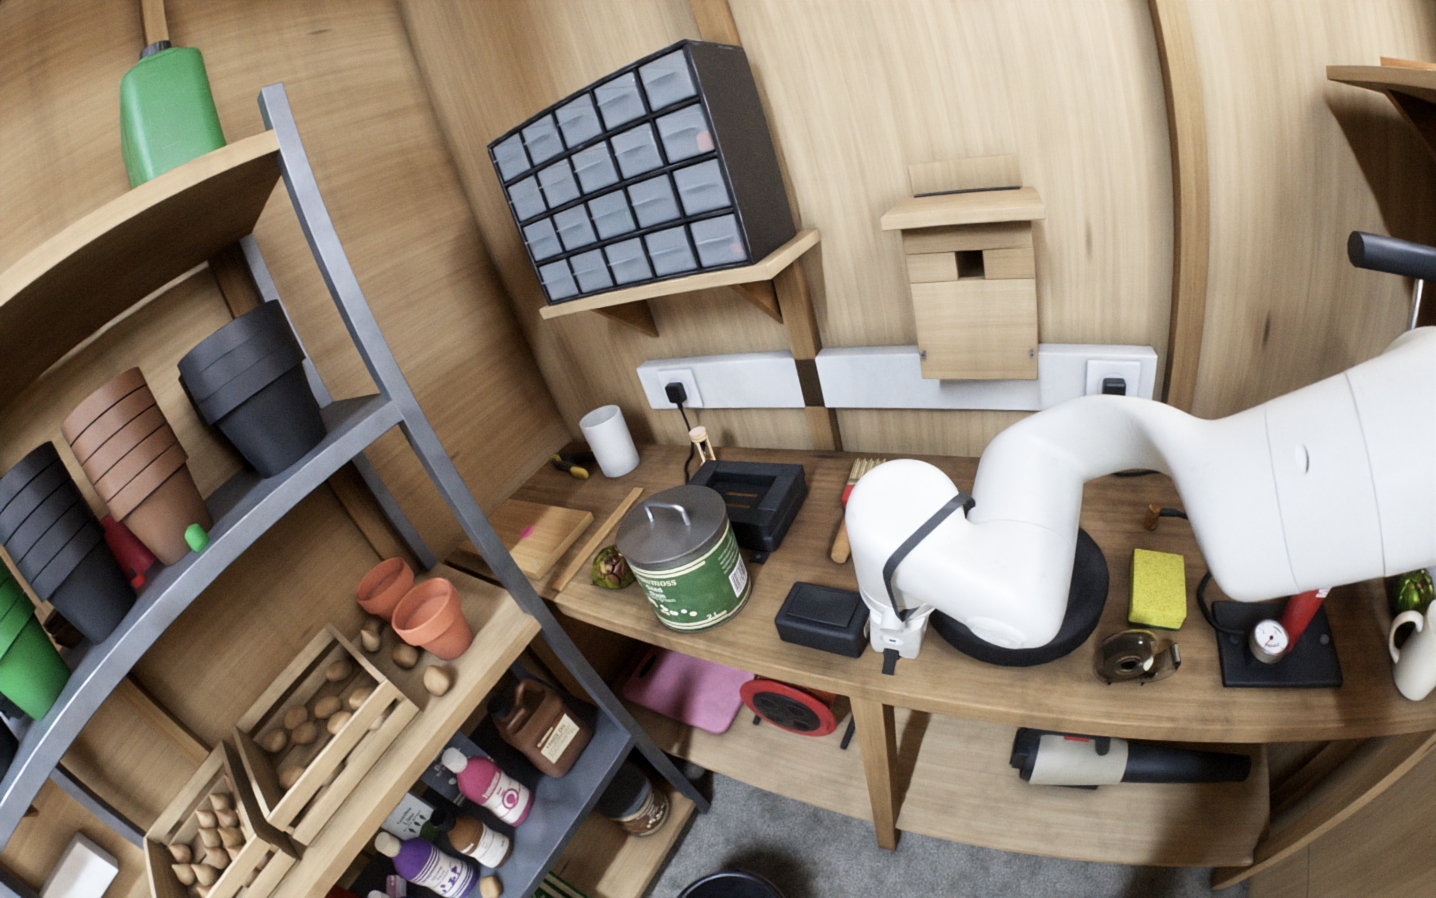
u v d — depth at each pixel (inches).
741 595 27.24
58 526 9.22
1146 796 28.53
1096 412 9.48
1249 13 9.74
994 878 34.26
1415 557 2.64
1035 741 32.47
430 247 38.62
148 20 11.20
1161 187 18.42
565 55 28.60
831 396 35.11
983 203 18.81
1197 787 26.52
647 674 56.55
